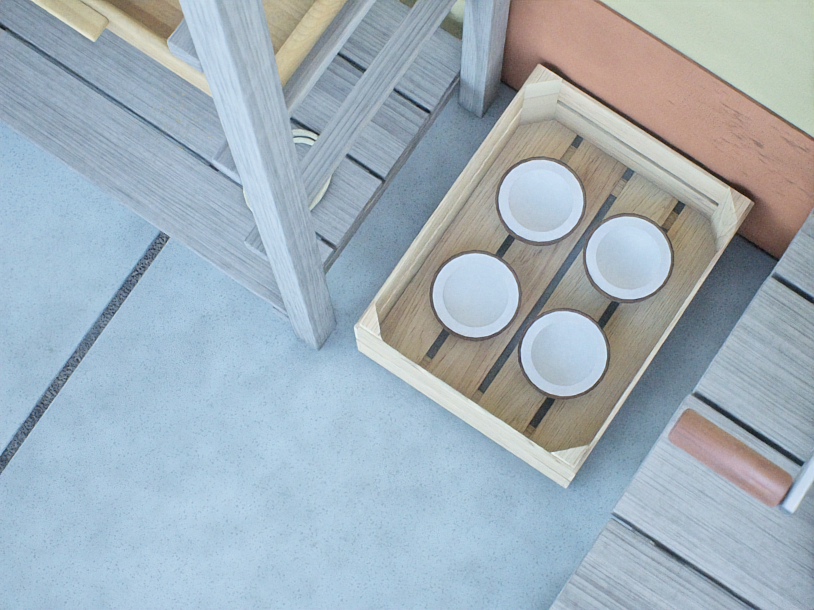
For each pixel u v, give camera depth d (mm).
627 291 2283
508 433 2179
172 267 2357
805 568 1529
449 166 2384
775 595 1525
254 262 2239
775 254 2354
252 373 2330
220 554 2285
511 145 2380
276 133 1504
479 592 2276
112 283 2354
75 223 2369
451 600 2274
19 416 2319
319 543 2288
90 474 2305
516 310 2276
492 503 2298
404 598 2275
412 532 2291
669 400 2324
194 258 2359
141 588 2277
